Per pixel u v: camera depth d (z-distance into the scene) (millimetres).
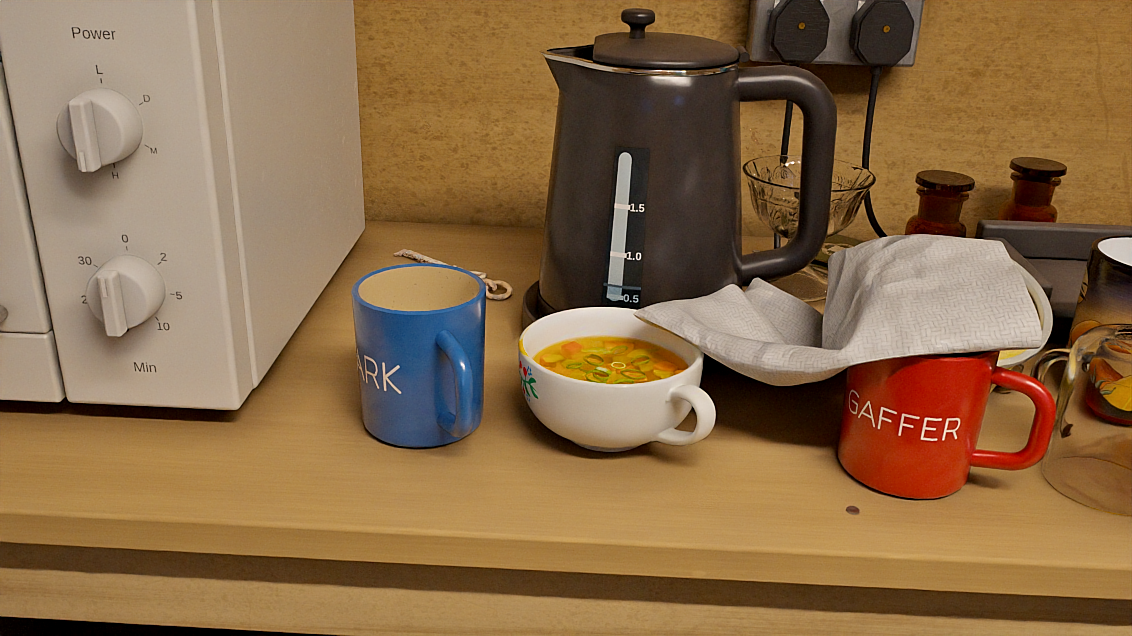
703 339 614
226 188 598
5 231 594
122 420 652
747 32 935
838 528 566
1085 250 884
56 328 619
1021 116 961
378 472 605
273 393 691
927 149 978
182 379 629
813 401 702
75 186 581
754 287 753
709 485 602
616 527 561
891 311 566
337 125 839
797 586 581
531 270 914
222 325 613
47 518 561
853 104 964
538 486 596
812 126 725
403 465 613
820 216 750
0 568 602
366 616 604
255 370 663
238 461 612
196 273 600
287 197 713
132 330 617
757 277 765
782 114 970
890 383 569
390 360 603
